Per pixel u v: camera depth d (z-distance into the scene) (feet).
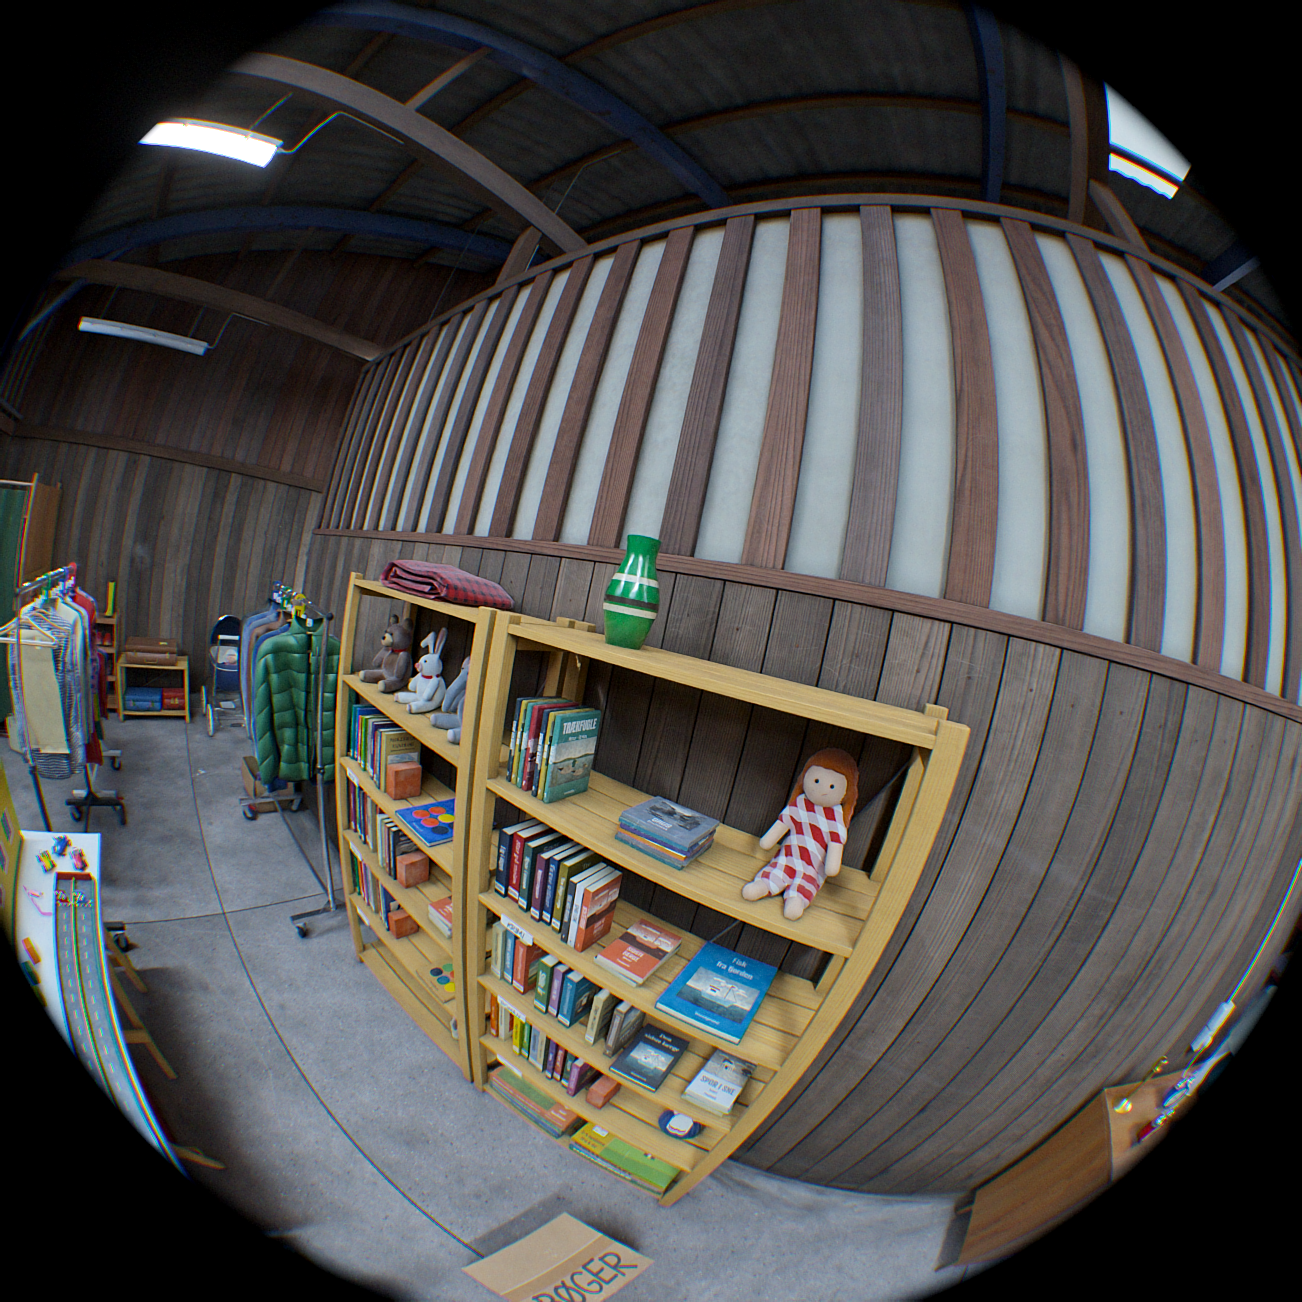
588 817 2.752
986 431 2.281
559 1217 1.279
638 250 3.952
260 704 4.579
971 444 2.345
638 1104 2.668
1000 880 2.064
